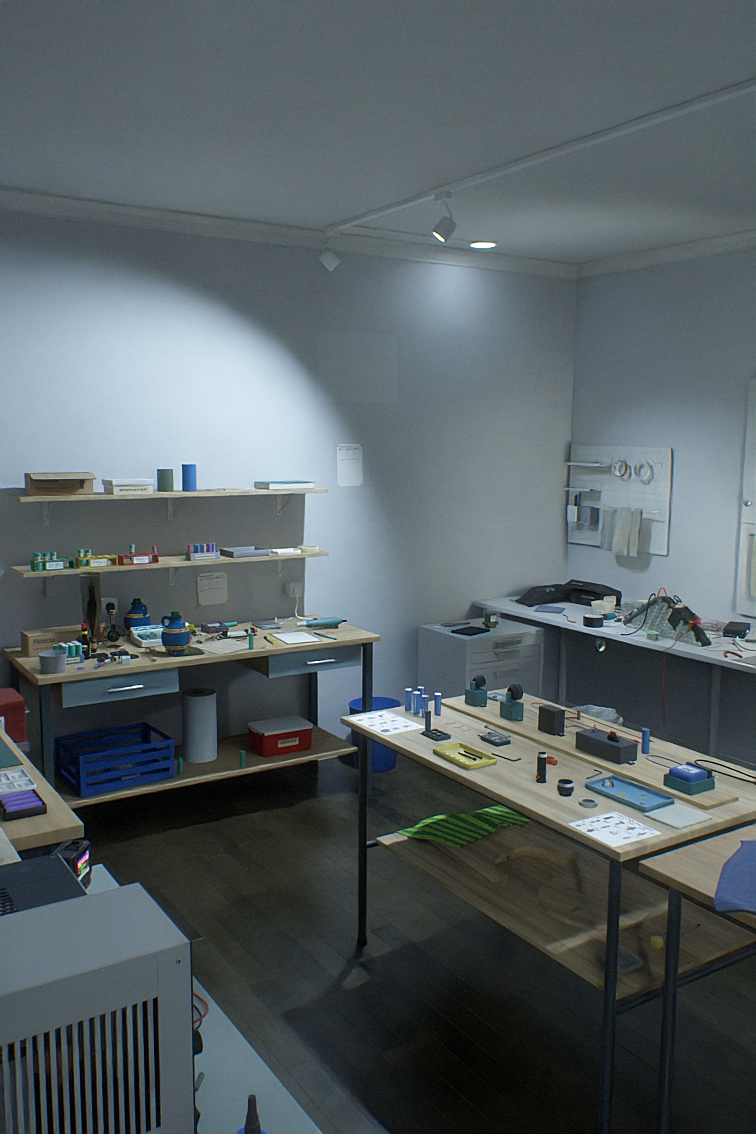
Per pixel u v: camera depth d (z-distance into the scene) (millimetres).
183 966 660
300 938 3242
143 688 3838
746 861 2078
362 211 4193
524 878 2890
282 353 4627
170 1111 668
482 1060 2617
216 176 3631
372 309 4861
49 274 4021
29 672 3702
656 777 2561
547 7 2174
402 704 5254
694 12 2195
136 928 678
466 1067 2588
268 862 3812
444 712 3187
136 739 4468
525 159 3360
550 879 2884
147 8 2191
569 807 2384
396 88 2691
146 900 719
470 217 4297
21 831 2001
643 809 2356
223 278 4425
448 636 4817
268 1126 1226
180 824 4176
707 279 4806
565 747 2802
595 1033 2738
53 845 2034
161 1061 660
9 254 3930
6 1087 605
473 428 5287
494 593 5506
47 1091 681
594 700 5663
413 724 3052
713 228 4497
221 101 2806
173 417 4378
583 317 5526
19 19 2254
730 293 4701
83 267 4091
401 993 2927
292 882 3644
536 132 3077
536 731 2950
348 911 3426
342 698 5043
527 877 2896
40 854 2026
